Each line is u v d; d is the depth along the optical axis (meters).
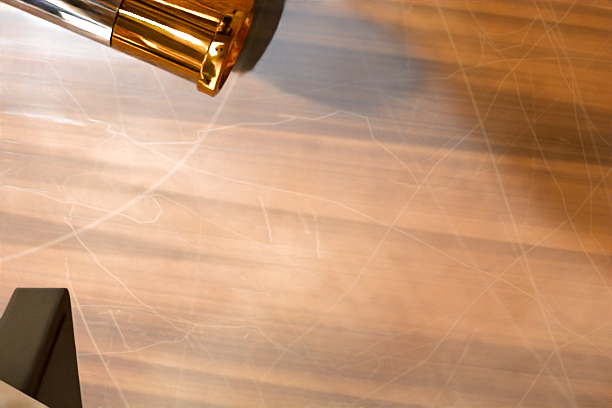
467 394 0.266
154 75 0.250
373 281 0.259
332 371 0.268
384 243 0.256
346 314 0.263
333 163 0.251
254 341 0.268
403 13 0.239
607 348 0.258
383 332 0.263
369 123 0.247
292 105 0.248
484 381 0.264
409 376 0.266
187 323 0.268
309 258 0.259
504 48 0.238
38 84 0.254
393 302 0.260
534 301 0.256
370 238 0.256
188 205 0.259
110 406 0.279
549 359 0.260
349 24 0.241
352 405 0.270
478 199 0.250
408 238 0.255
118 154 0.257
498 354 0.261
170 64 0.229
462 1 0.236
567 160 0.244
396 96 0.245
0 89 0.255
